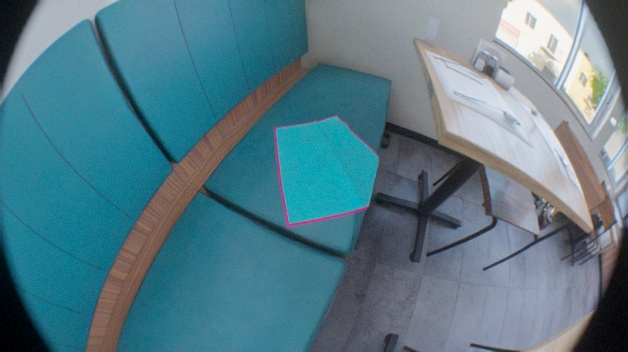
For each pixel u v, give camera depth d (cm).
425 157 113.8
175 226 37.6
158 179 36.3
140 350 14.4
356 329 55.8
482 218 82.8
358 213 41.4
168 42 26.4
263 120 61.8
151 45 22.9
